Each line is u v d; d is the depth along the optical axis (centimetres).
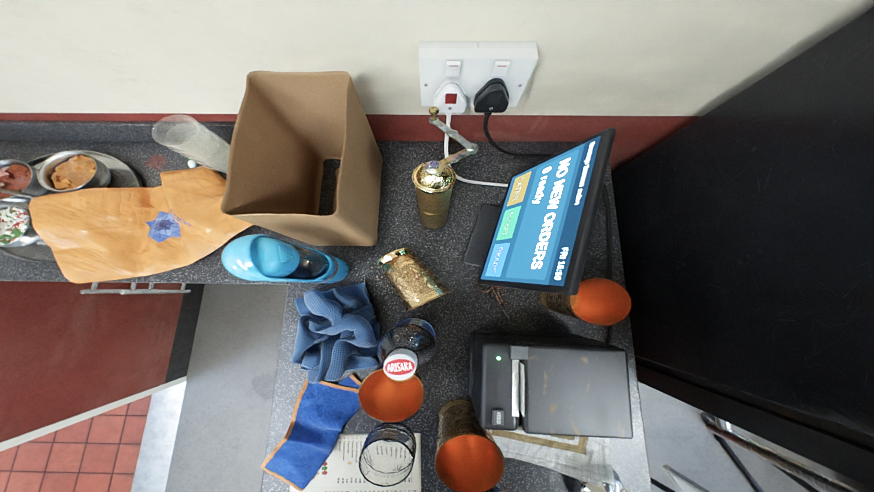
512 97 38.7
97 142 55.5
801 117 31.0
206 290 140.3
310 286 48.8
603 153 28.4
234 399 129.2
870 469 25.6
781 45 32.9
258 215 29.3
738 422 36.7
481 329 47.0
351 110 33.3
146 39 33.3
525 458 42.4
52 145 55.5
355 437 43.6
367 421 44.1
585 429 32.5
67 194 46.6
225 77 39.2
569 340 39.0
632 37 32.1
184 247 48.8
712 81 38.7
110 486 122.1
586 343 37.2
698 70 36.8
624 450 42.8
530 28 31.2
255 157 34.6
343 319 40.2
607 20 30.2
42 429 82.8
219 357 133.3
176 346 126.0
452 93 35.5
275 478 42.5
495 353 34.8
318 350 45.6
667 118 47.1
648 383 52.0
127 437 126.2
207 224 46.3
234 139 31.0
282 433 43.8
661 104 43.6
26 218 47.5
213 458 124.0
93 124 49.6
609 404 33.0
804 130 30.7
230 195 30.0
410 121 49.0
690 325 43.8
